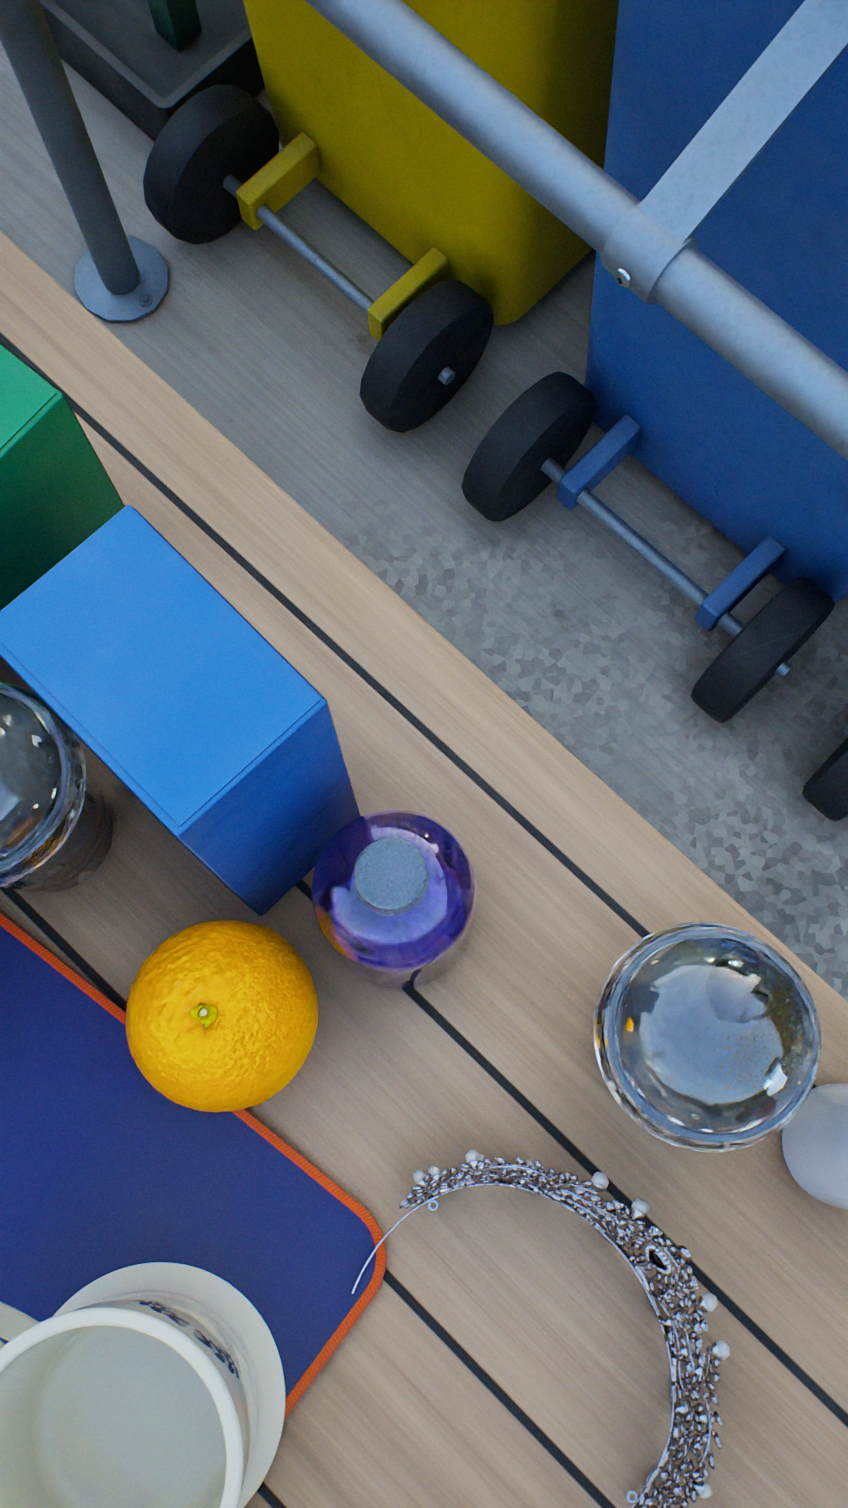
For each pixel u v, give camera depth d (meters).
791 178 0.984
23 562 0.500
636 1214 0.539
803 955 1.448
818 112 0.914
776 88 0.741
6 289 0.681
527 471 1.448
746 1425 0.567
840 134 0.915
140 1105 0.589
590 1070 0.598
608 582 1.541
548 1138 0.591
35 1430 0.539
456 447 1.577
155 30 1.682
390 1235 0.582
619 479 1.570
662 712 1.507
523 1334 0.574
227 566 0.649
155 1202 0.580
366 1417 0.566
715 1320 0.575
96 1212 0.579
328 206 1.645
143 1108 0.589
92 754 0.628
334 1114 0.593
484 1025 0.602
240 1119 0.588
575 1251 0.581
